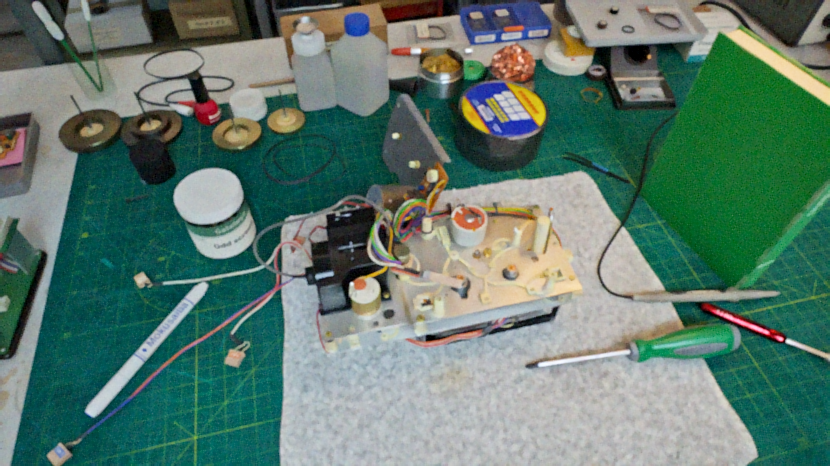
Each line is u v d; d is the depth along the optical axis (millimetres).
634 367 493
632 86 757
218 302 541
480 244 512
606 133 703
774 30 840
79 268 567
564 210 613
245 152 678
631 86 757
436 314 461
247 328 523
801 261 576
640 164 668
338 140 693
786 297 548
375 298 437
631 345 488
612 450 449
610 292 540
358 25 640
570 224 600
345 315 458
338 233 467
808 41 814
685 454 445
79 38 2083
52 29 646
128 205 622
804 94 421
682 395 478
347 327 451
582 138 697
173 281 557
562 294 498
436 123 715
